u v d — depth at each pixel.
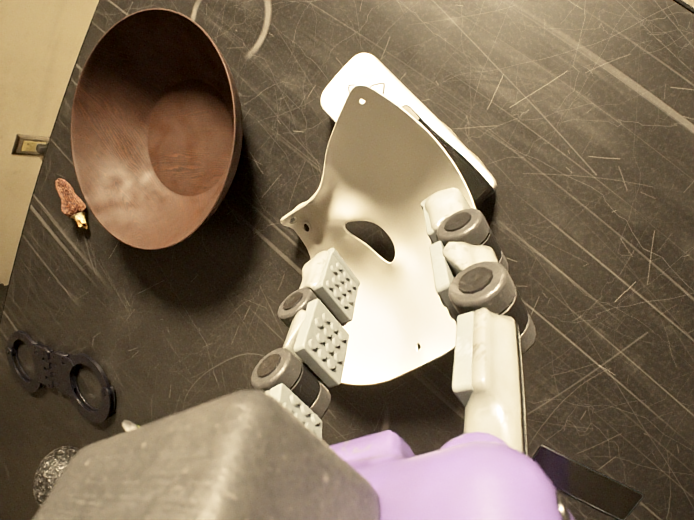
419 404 0.292
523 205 0.245
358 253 0.279
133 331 0.399
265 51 0.294
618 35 0.210
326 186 0.254
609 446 0.245
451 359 0.278
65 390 0.454
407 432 0.299
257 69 0.299
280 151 0.302
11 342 0.494
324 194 0.261
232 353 0.351
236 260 0.334
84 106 0.318
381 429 0.307
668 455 0.232
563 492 0.261
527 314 0.083
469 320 0.075
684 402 0.225
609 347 0.238
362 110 0.208
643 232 0.221
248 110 0.307
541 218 0.242
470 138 0.251
